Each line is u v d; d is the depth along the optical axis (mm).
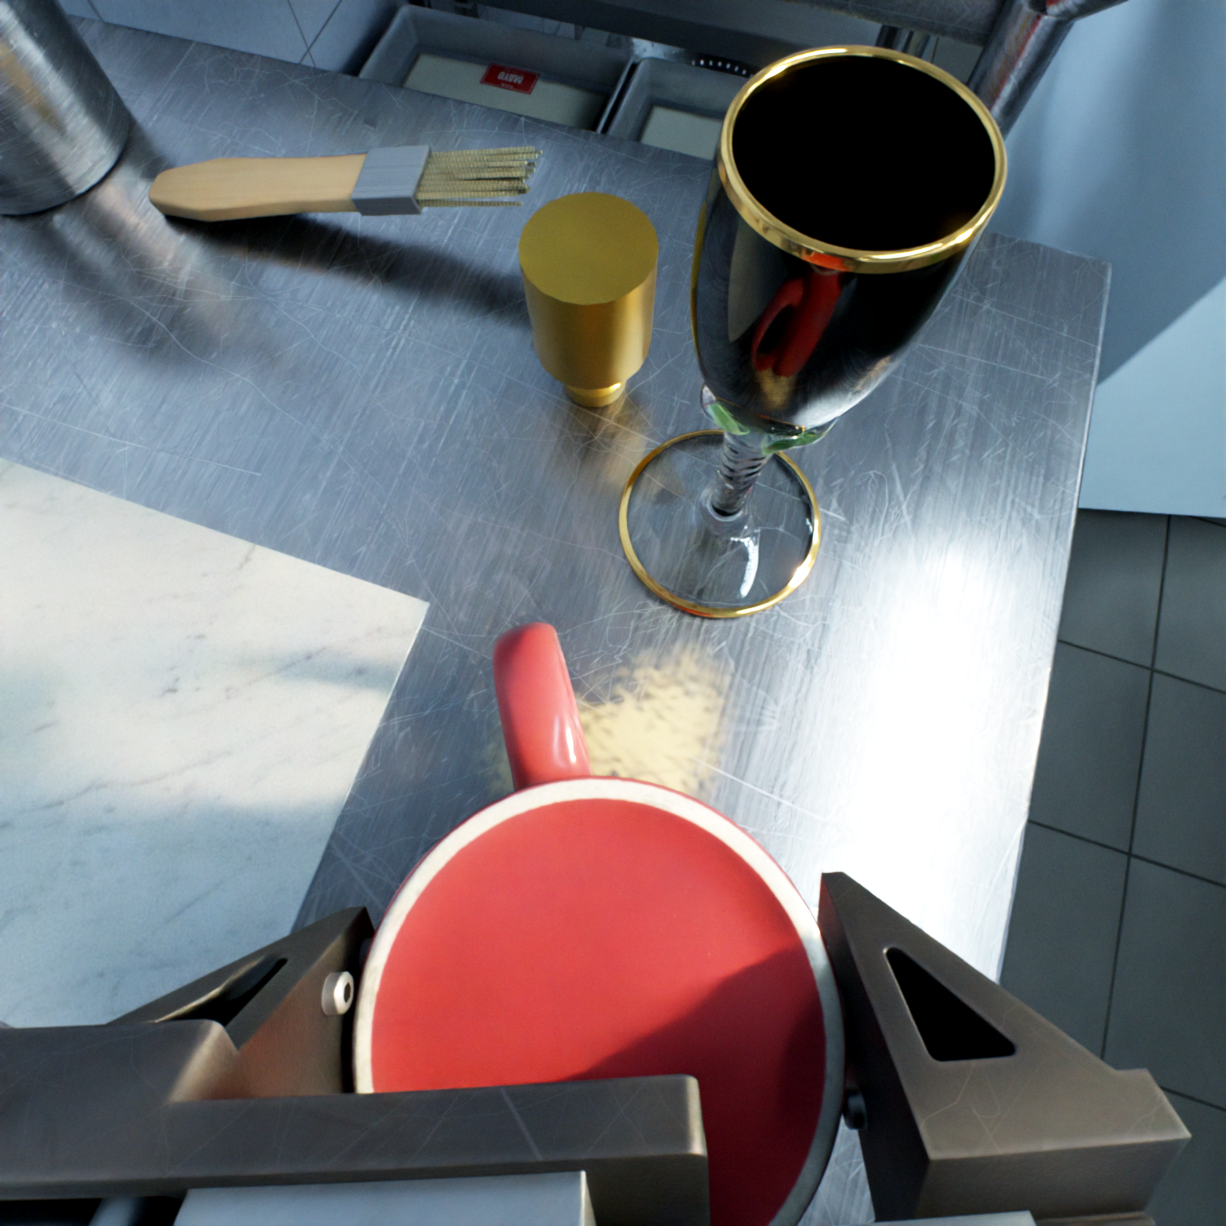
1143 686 1085
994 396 249
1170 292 725
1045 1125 83
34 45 243
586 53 733
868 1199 181
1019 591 228
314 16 682
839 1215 180
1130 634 1110
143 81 305
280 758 216
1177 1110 919
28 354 264
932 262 94
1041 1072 88
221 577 234
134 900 205
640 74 719
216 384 258
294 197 256
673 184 280
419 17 755
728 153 98
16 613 232
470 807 212
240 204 262
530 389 254
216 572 234
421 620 228
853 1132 185
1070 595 1131
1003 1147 81
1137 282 776
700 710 219
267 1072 88
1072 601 1128
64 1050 77
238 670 224
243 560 235
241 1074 83
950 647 223
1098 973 970
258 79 303
